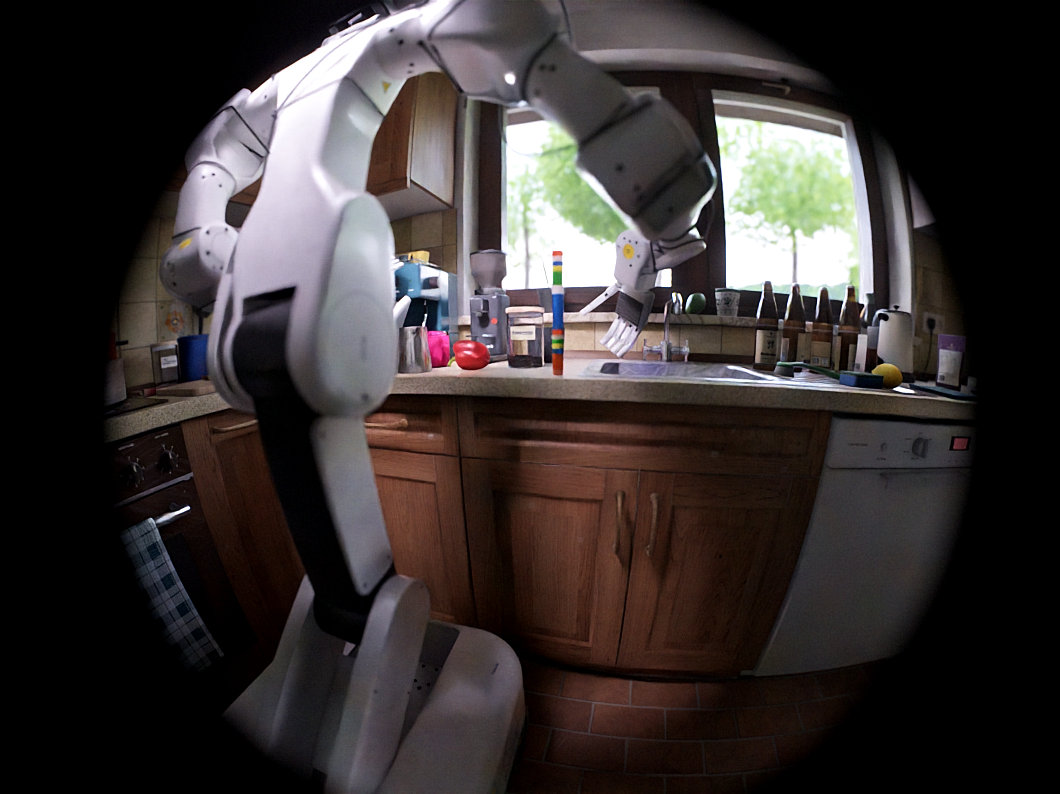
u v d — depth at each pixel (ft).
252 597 2.173
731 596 2.267
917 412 1.569
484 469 2.504
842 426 1.782
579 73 0.859
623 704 2.580
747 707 2.294
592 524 2.420
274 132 1.245
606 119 0.956
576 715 2.499
